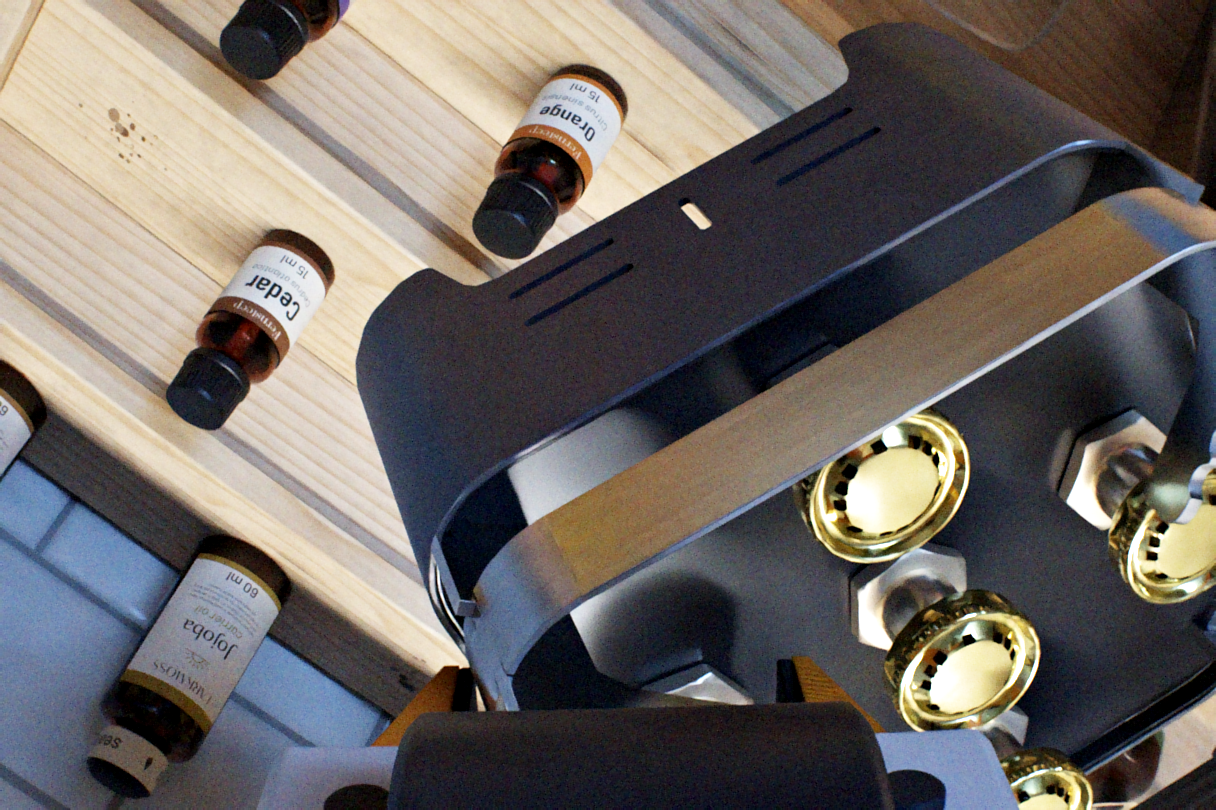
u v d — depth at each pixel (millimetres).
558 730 107
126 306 542
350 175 511
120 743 514
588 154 497
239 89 500
